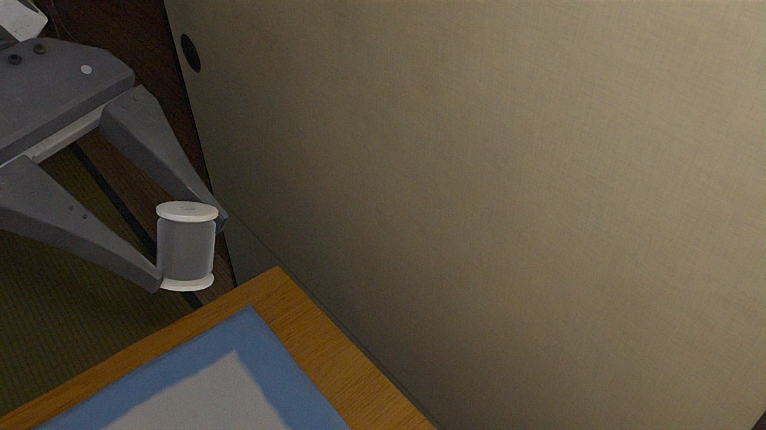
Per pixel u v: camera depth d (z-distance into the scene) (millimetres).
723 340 373
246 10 687
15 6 376
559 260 458
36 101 321
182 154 357
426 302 655
